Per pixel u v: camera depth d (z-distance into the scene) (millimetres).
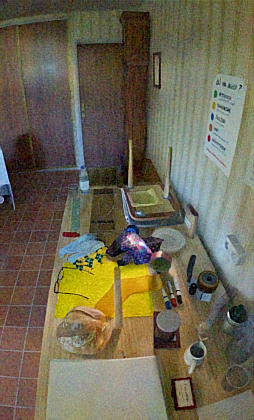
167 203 1493
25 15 2467
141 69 2313
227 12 751
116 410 563
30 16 2542
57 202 3060
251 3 593
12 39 2697
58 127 3574
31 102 3296
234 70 807
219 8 800
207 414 553
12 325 1566
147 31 2063
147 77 2479
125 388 624
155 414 551
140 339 804
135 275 1071
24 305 1731
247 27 657
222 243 1056
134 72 2324
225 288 1021
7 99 3177
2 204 3018
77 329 741
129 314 893
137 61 2236
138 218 1358
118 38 2865
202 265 1121
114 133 3706
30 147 3652
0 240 2394
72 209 1514
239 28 705
